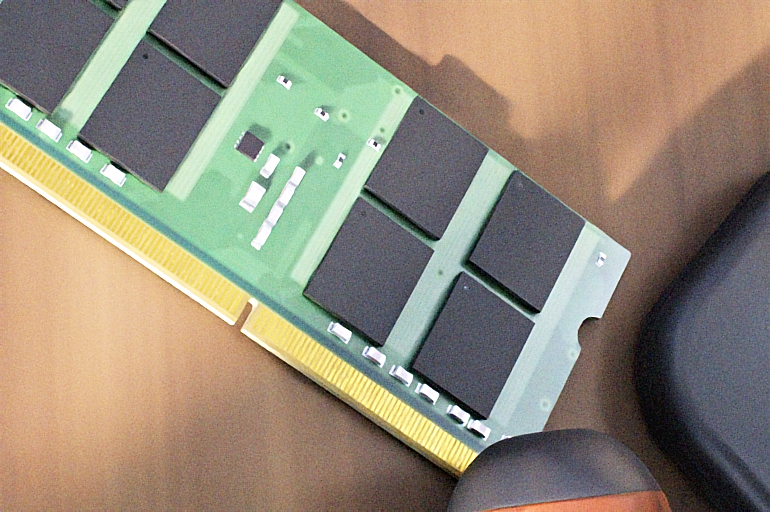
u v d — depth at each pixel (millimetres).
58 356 149
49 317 150
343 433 159
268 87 161
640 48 182
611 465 145
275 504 155
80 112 153
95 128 152
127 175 154
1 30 151
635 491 144
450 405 162
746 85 186
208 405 154
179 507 151
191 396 154
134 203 154
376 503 159
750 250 173
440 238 164
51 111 151
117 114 154
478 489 146
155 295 154
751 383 169
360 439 159
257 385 156
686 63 184
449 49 172
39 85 151
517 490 144
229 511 153
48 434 148
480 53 173
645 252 177
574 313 170
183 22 158
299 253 159
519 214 168
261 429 156
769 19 190
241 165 159
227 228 157
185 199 156
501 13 175
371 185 162
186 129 156
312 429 158
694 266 174
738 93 186
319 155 162
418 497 161
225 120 159
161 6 159
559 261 169
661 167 180
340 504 157
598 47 179
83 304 151
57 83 152
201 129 157
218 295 155
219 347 156
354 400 158
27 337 149
